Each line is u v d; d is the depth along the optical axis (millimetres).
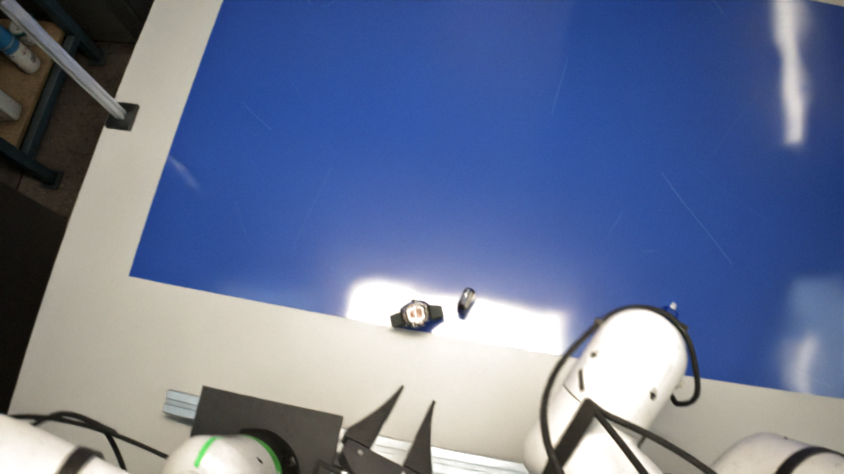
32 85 1943
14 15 896
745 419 989
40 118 1924
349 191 1164
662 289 1067
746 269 1068
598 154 1156
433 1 1290
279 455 930
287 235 1145
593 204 1125
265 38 1288
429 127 1196
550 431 646
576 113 1185
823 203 1096
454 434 1016
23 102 1924
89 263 1155
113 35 2154
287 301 1105
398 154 1182
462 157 1171
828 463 627
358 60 1255
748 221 1095
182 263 1141
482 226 1126
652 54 1217
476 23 1265
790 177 1116
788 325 1031
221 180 1190
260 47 1282
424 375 1050
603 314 1061
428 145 1184
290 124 1218
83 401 1070
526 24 1257
